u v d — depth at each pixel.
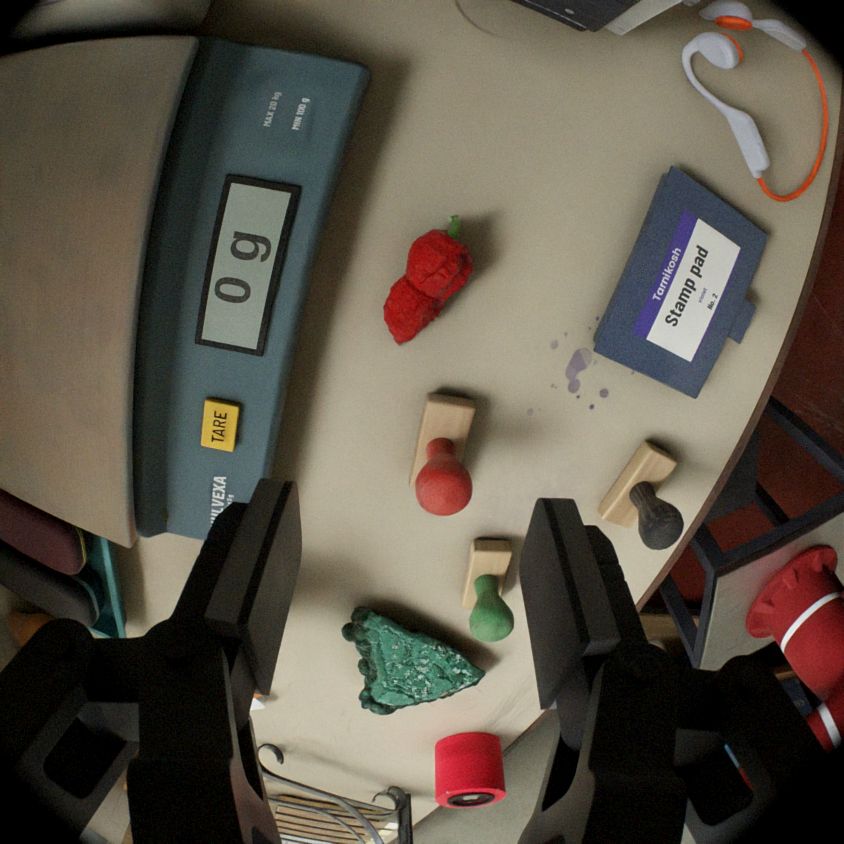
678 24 0.197
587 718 0.054
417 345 0.289
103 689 0.051
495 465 0.322
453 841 0.956
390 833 0.690
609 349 0.272
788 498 1.341
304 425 0.312
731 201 0.244
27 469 0.250
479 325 0.284
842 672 0.377
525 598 0.096
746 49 0.196
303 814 0.588
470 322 0.283
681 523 0.265
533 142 0.239
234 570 0.071
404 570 0.361
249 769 0.056
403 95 0.230
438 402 0.286
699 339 0.267
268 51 0.187
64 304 0.207
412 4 0.205
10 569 0.330
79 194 0.184
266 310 0.246
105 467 0.246
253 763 0.057
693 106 0.221
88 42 0.149
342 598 0.375
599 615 0.067
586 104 0.228
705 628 0.644
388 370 0.296
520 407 0.305
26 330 0.212
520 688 0.432
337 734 0.479
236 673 0.061
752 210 0.245
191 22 0.187
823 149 0.214
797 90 0.201
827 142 0.214
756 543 0.594
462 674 0.382
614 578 0.080
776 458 1.272
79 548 0.323
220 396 0.265
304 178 0.221
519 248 0.265
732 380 0.294
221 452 0.281
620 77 0.218
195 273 0.233
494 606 0.303
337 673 0.421
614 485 0.322
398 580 0.365
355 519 0.341
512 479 0.326
